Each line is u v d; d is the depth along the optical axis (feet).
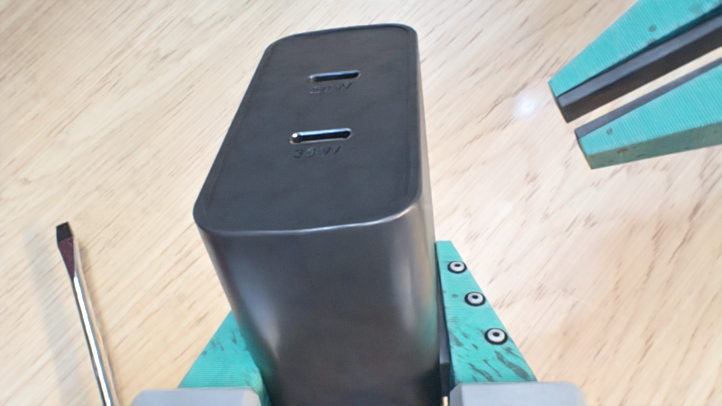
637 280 0.810
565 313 0.808
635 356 0.782
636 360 0.780
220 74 0.978
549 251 0.835
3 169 0.968
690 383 0.765
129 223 0.916
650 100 0.285
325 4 0.997
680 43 0.284
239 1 1.018
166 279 0.882
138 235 0.908
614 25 0.294
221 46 0.994
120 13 1.037
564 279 0.821
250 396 0.263
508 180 0.872
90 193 0.938
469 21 0.958
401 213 0.216
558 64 0.919
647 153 0.300
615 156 0.299
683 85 0.274
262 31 0.995
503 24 0.950
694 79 0.272
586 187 0.857
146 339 0.858
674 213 0.832
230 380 0.278
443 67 0.939
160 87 0.983
